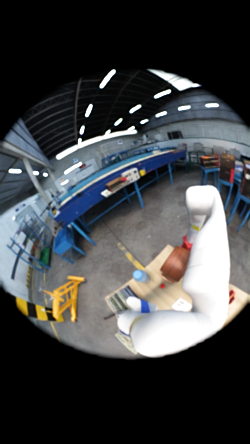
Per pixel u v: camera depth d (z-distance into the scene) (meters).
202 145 1.783
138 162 2.177
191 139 2.030
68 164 10.380
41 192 3.250
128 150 5.424
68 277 1.145
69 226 1.996
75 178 5.321
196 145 1.979
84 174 5.598
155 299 0.320
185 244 0.735
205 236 0.093
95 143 11.292
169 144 2.986
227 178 0.787
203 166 1.545
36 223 1.997
